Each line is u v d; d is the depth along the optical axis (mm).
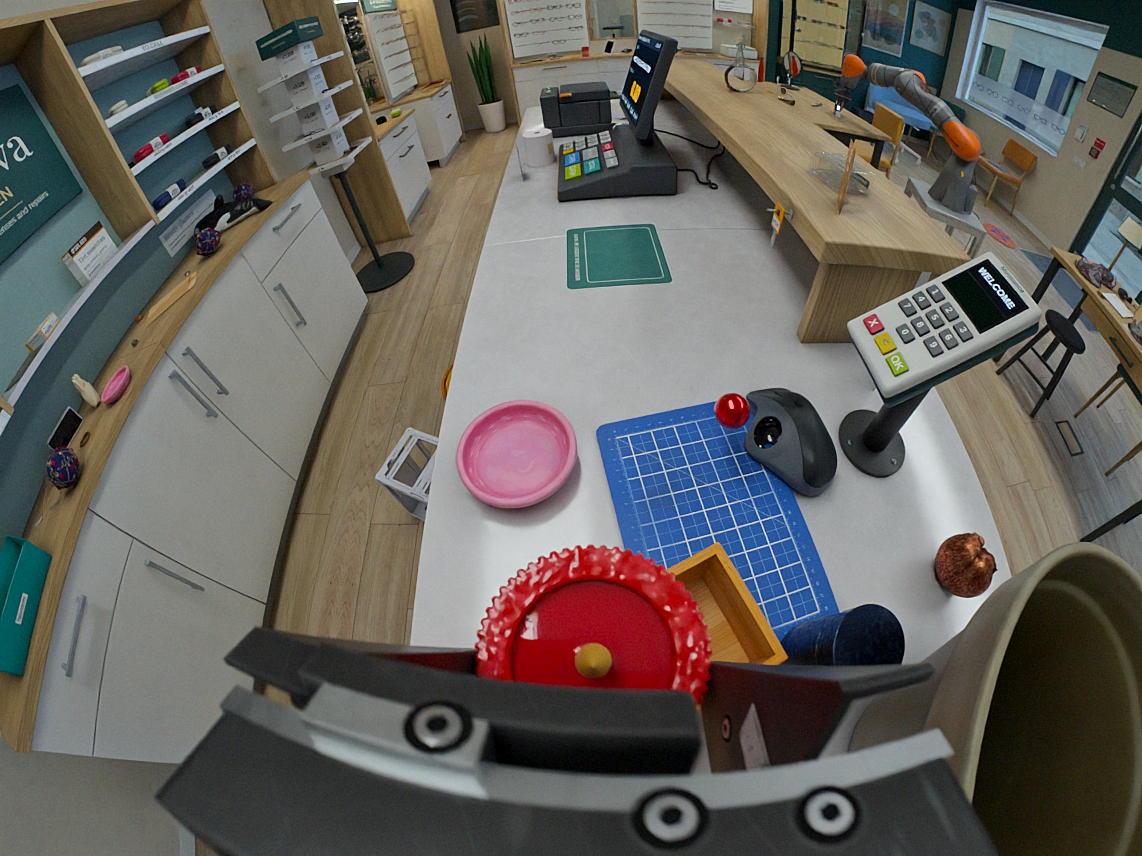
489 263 677
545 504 421
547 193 816
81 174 587
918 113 2664
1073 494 1066
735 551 368
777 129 594
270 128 1558
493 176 3109
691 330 537
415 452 1608
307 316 1564
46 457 607
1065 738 115
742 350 509
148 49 542
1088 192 1525
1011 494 1163
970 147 1097
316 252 1597
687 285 591
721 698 101
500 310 599
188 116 960
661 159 726
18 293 469
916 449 400
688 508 399
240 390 1177
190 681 761
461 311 2072
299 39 1101
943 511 353
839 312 458
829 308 455
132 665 583
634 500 410
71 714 353
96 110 467
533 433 460
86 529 547
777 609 332
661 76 568
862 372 471
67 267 636
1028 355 1549
